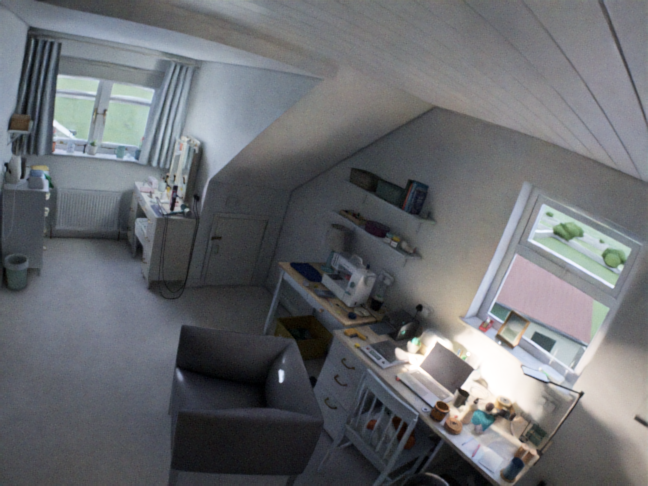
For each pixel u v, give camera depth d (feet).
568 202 7.176
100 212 13.526
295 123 9.306
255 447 5.768
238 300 13.356
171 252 12.041
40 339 8.319
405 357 8.090
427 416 6.593
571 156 6.634
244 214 13.098
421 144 9.561
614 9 1.394
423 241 9.500
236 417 5.466
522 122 6.114
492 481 5.389
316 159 11.506
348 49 5.482
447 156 8.969
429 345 8.624
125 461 6.362
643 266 5.529
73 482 5.491
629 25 1.461
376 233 9.932
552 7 1.647
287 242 13.925
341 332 8.540
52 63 10.028
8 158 10.034
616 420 5.671
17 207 9.341
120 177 13.721
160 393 8.357
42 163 11.755
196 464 5.669
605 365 5.974
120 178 13.738
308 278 10.404
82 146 12.805
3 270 10.078
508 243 8.221
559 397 6.642
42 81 10.104
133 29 6.164
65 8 4.370
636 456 5.331
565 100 3.386
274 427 5.680
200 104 12.730
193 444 5.466
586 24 1.642
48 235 12.887
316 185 12.752
